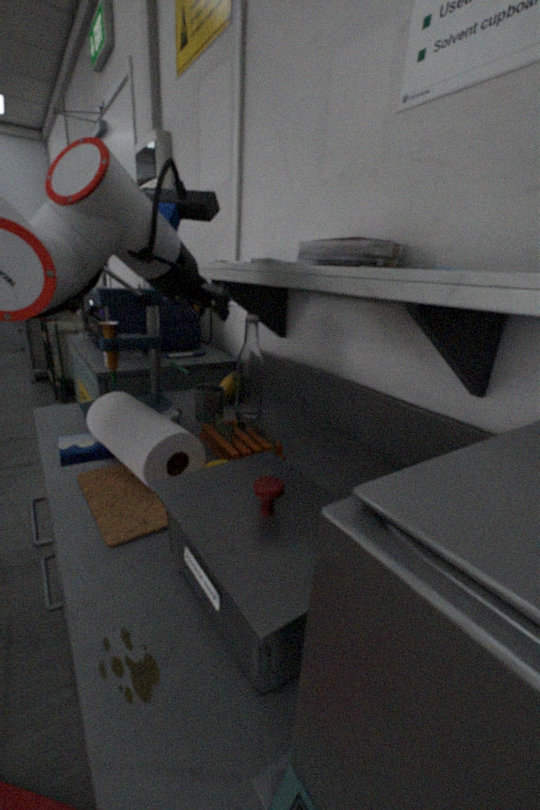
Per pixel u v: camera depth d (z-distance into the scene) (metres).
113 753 0.269
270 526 0.365
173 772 0.260
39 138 4.394
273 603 0.280
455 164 0.591
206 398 0.820
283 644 0.292
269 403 0.997
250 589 0.291
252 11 0.949
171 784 0.254
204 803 0.246
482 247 0.575
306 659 0.157
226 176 1.173
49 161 4.544
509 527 0.115
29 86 3.291
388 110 0.674
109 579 0.415
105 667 0.325
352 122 0.743
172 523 0.416
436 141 0.610
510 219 0.538
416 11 0.603
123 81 1.835
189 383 1.129
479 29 0.532
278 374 1.032
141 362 1.092
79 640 0.347
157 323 0.845
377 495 0.128
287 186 0.936
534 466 0.155
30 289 0.305
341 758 0.145
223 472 0.456
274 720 0.294
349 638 0.130
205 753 0.272
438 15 0.576
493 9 0.515
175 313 1.212
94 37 2.002
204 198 0.482
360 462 0.710
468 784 0.097
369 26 0.680
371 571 0.116
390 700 0.117
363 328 0.798
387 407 0.732
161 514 0.521
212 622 0.372
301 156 0.878
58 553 0.448
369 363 0.799
